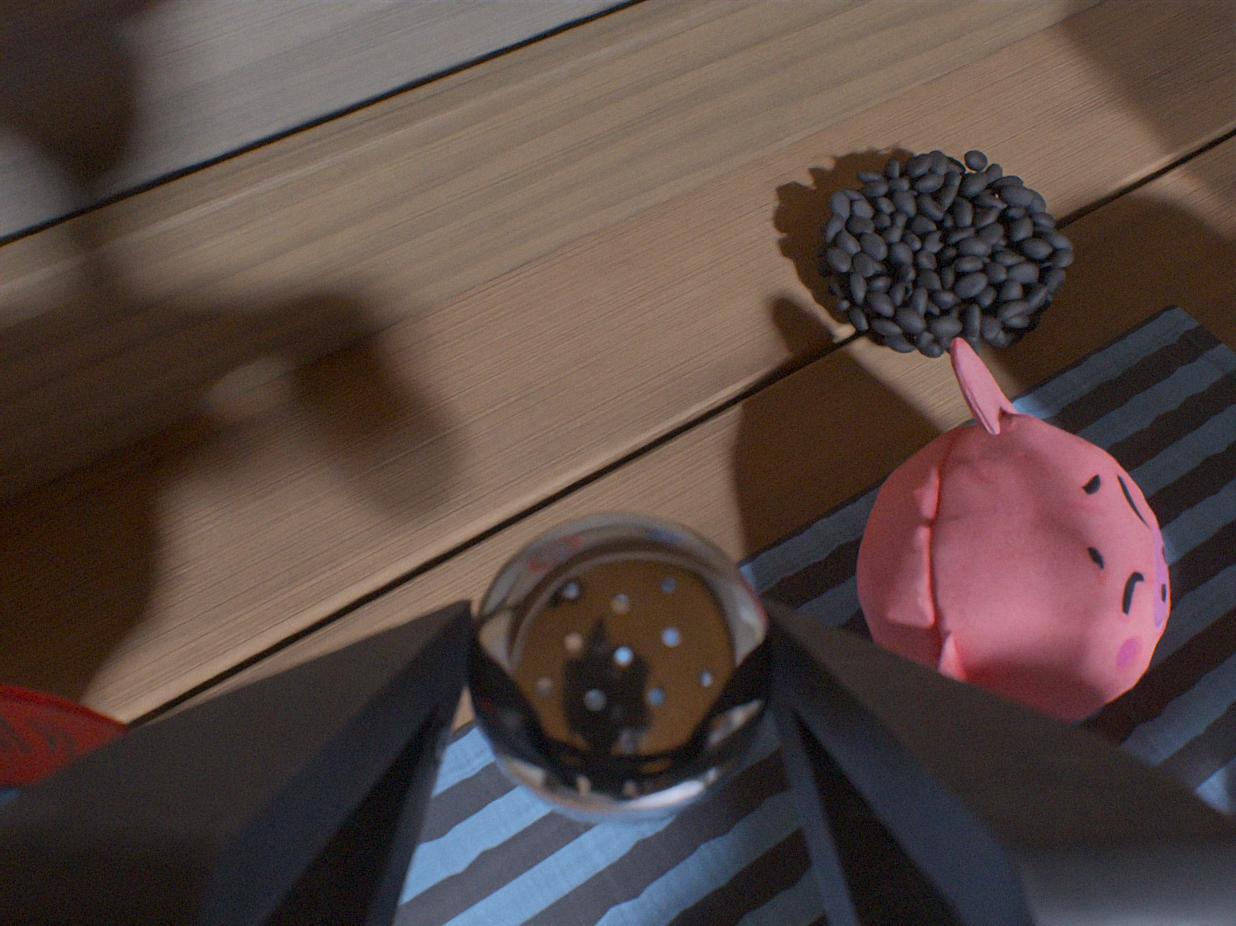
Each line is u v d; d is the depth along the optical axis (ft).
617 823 0.393
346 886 0.349
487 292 1.285
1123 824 0.237
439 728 0.416
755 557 1.088
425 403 1.193
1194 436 1.179
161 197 0.961
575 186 1.230
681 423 1.196
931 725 0.303
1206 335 1.259
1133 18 1.602
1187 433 1.181
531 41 1.238
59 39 0.928
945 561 0.830
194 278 1.012
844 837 0.365
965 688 0.335
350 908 0.343
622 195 1.295
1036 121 1.470
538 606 0.394
